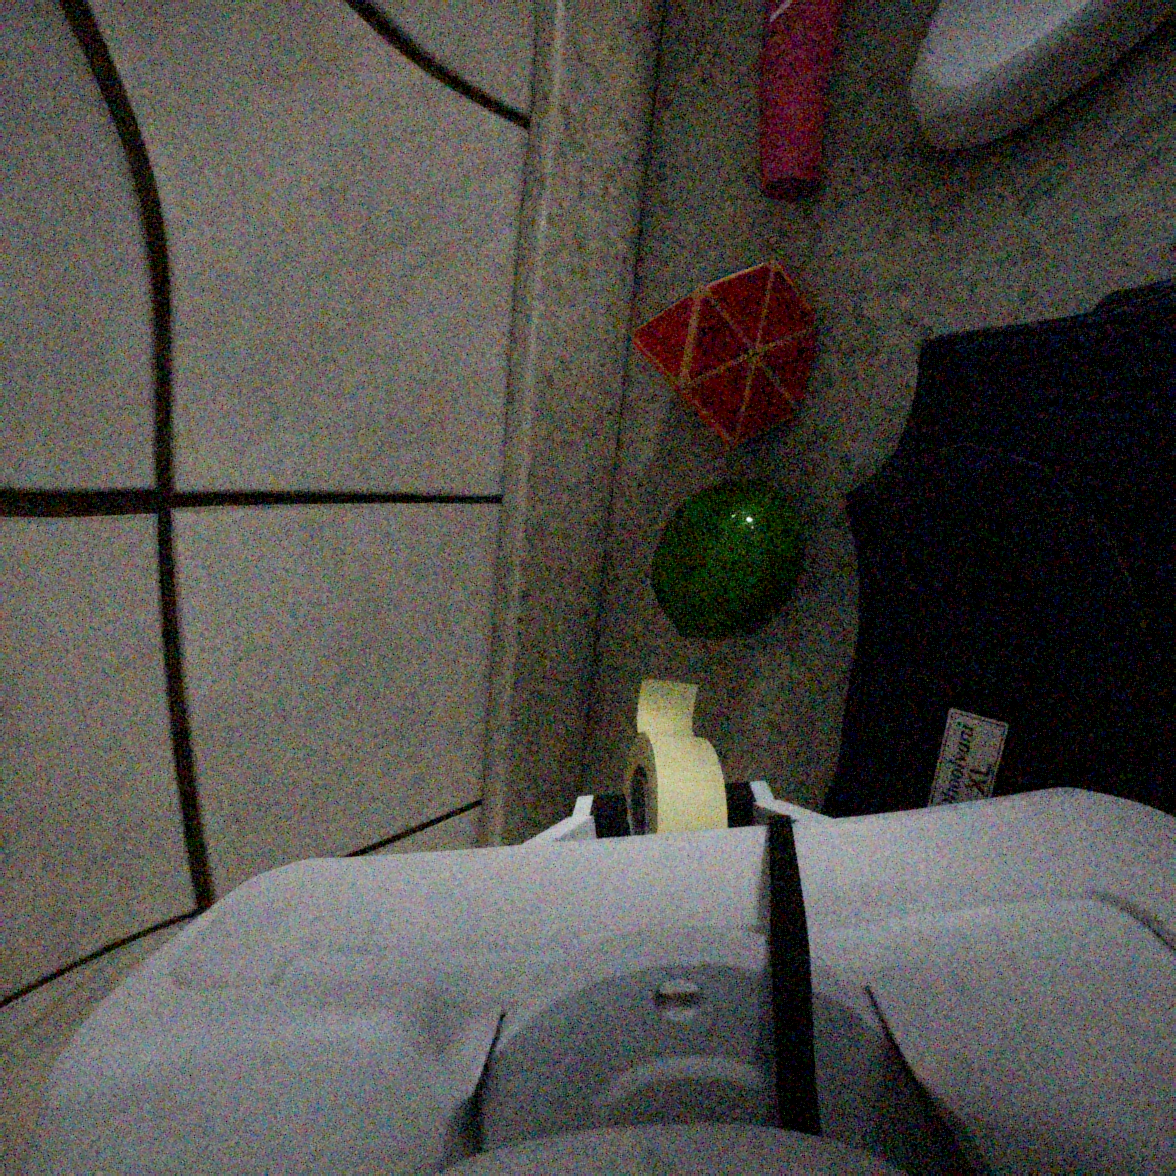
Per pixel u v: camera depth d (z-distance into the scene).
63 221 0.156
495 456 0.273
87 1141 0.080
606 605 0.320
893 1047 0.076
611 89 0.241
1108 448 0.137
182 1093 0.078
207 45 0.168
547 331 0.253
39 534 0.163
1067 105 0.174
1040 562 0.145
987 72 0.158
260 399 0.199
